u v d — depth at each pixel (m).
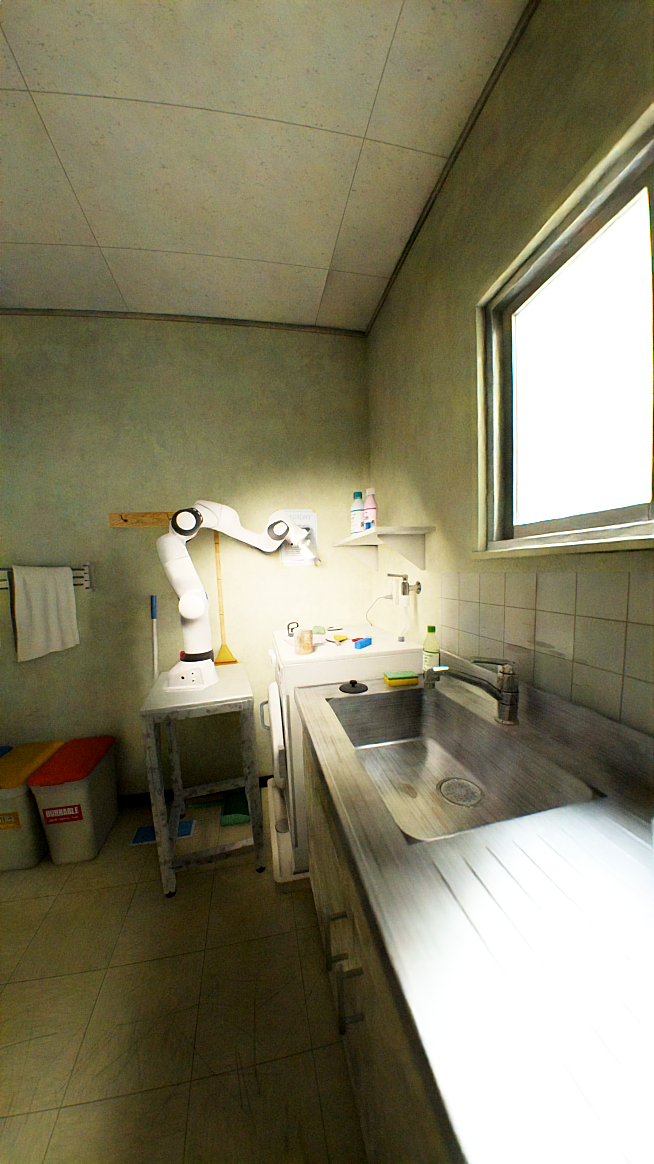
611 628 0.591
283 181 0.960
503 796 0.739
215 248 1.176
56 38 0.598
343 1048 0.754
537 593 0.751
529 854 0.418
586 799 0.543
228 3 0.581
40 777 1.246
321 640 1.395
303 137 0.846
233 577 1.675
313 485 1.713
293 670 1.130
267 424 1.636
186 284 1.327
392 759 0.942
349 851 0.445
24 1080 0.675
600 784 0.544
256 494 1.659
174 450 1.561
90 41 0.612
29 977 0.895
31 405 1.415
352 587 1.808
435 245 1.036
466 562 1.012
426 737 1.049
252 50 0.660
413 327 1.220
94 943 1.003
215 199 1.001
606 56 0.483
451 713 0.947
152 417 1.526
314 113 0.791
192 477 1.589
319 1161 0.576
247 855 1.357
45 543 1.484
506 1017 0.257
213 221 1.073
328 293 1.421
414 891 0.377
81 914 1.098
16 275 1.193
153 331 1.488
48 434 1.442
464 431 0.977
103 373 1.463
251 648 1.728
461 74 0.714
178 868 1.167
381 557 1.689
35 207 0.957
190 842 1.430
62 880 1.232
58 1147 0.578
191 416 1.561
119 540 1.549
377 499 1.694
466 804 0.745
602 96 0.501
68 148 0.813
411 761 0.927
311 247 1.196
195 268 1.255
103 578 1.551
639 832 0.438
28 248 1.092
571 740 0.670
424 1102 0.285
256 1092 0.678
